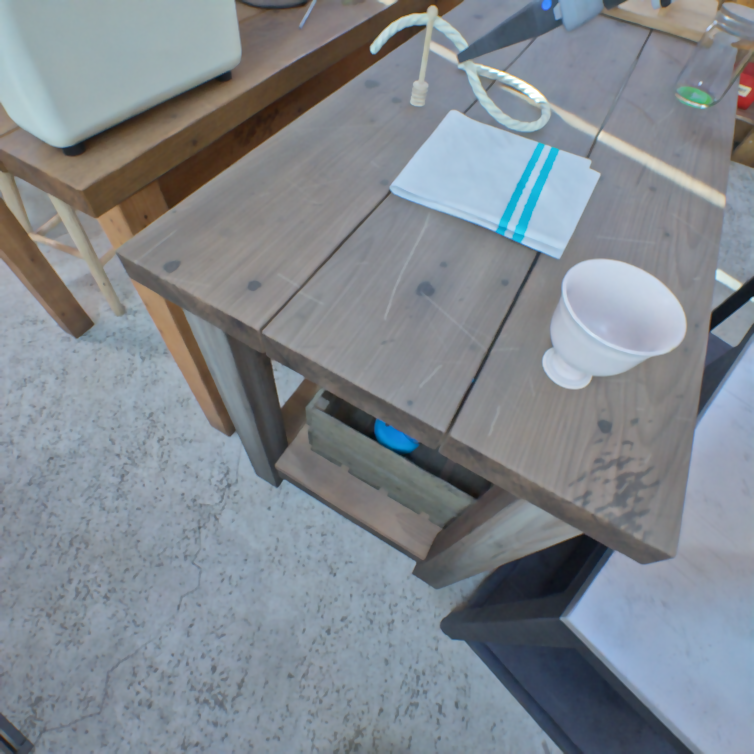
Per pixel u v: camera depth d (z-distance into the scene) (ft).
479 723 2.573
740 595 1.361
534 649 2.392
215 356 1.802
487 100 1.739
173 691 2.545
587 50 2.410
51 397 3.524
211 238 1.352
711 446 1.652
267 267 1.301
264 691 2.581
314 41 1.977
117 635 2.675
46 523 2.998
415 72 2.090
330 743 2.470
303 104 2.397
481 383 1.131
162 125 1.508
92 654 2.611
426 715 2.576
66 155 1.373
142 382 3.665
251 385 1.988
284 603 2.848
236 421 2.408
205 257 1.305
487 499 1.773
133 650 2.639
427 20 1.679
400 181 1.523
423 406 1.081
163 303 2.047
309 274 1.301
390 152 1.688
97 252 4.450
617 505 0.977
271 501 3.208
